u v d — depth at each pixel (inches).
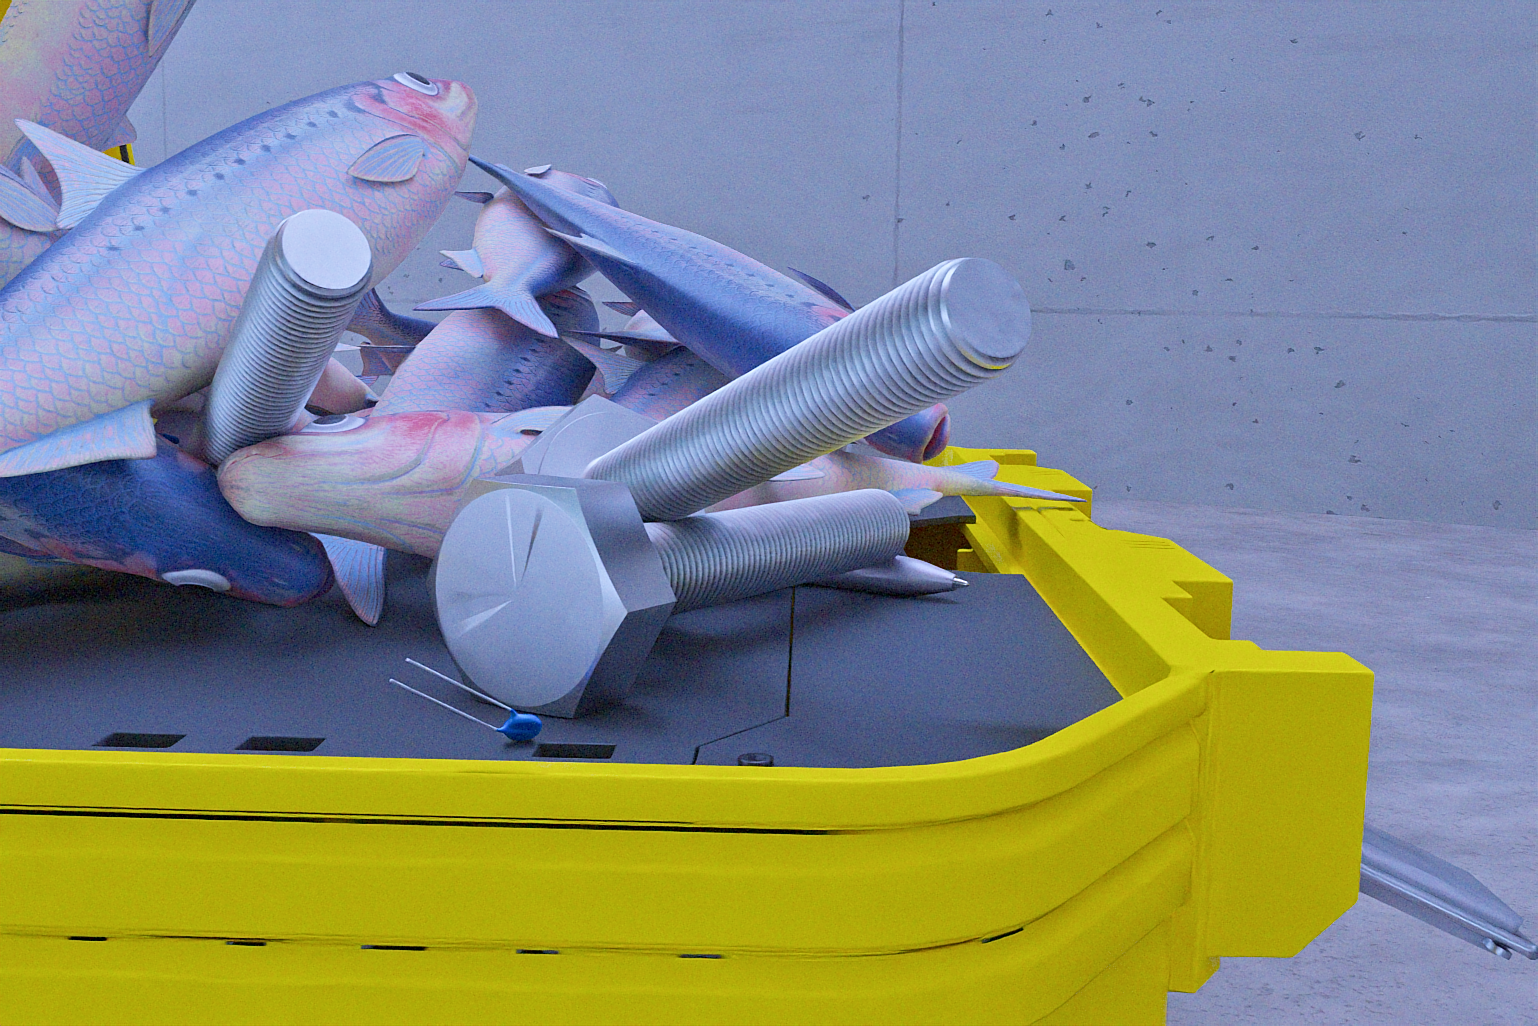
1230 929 9.88
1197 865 9.71
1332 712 9.68
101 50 14.66
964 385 8.47
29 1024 7.56
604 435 12.08
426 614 13.06
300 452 11.64
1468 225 56.71
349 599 12.79
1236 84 60.25
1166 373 62.86
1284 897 9.85
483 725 9.67
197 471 11.85
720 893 7.36
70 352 11.02
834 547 12.85
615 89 74.54
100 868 7.43
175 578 11.80
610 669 9.82
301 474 11.57
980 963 7.68
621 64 74.21
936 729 9.75
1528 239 55.78
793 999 7.44
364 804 7.33
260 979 7.50
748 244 71.83
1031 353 65.61
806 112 69.62
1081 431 64.89
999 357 8.28
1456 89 56.41
